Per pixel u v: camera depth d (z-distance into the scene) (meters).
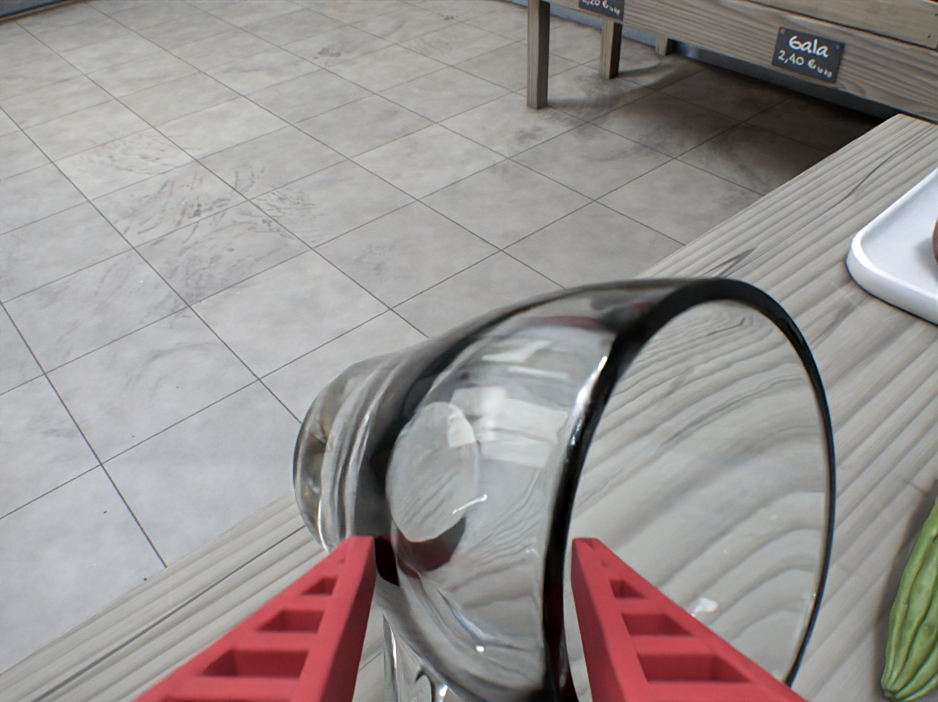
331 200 2.020
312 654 0.085
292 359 1.552
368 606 0.112
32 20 3.358
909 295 0.367
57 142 2.383
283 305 1.688
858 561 0.273
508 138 2.238
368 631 0.263
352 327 1.619
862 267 0.382
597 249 1.790
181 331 1.638
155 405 1.471
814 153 2.088
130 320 1.676
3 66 2.935
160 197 2.081
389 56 2.778
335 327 1.622
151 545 1.229
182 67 2.808
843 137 2.151
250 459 1.357
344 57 2.794
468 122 2.332
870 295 0.386
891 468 0.304
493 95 2.473
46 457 1.383
